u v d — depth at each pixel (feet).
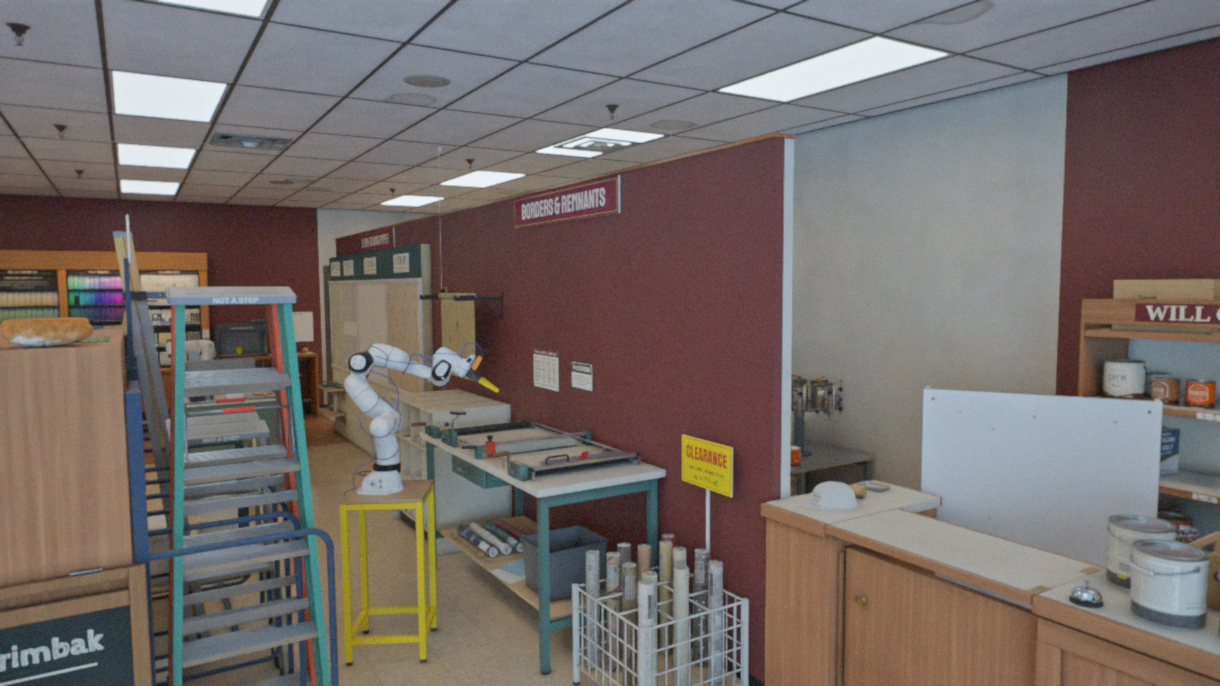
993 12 10.824
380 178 27.028
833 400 17.359
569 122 17.955
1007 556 8.529
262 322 34.574
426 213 39.683
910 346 17.000
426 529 17.877
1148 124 12.867
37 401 7.289
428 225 22.456
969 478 11.163
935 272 16.390
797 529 10.208
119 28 11.249
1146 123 12.892
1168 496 12.840
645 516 13.491
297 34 11.564
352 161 23.287
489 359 19.072
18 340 7.373
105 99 15.458
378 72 13.651
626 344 13.756
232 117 17.176
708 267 11.714
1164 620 6.729
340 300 30.844
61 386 7.379
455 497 17.525
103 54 12.469
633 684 10.355
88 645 7.448
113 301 32.352
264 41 11.883
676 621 10.409
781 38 11.912
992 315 15.350
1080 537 10.531
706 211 11.694
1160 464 12.250
